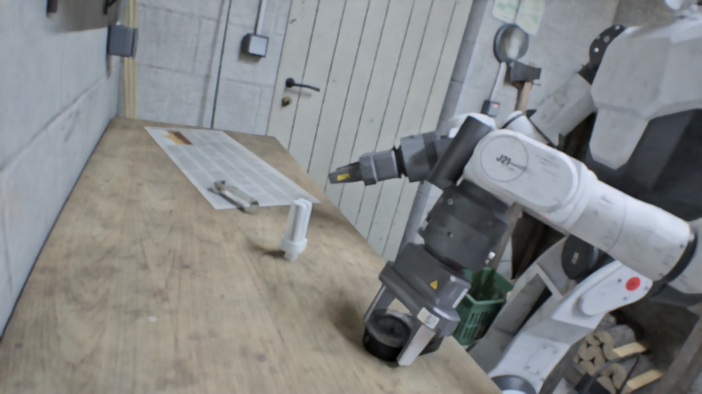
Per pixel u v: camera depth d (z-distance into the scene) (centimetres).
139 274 51.0
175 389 36.0
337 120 178.1
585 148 226.4
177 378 37.3
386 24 169.4
